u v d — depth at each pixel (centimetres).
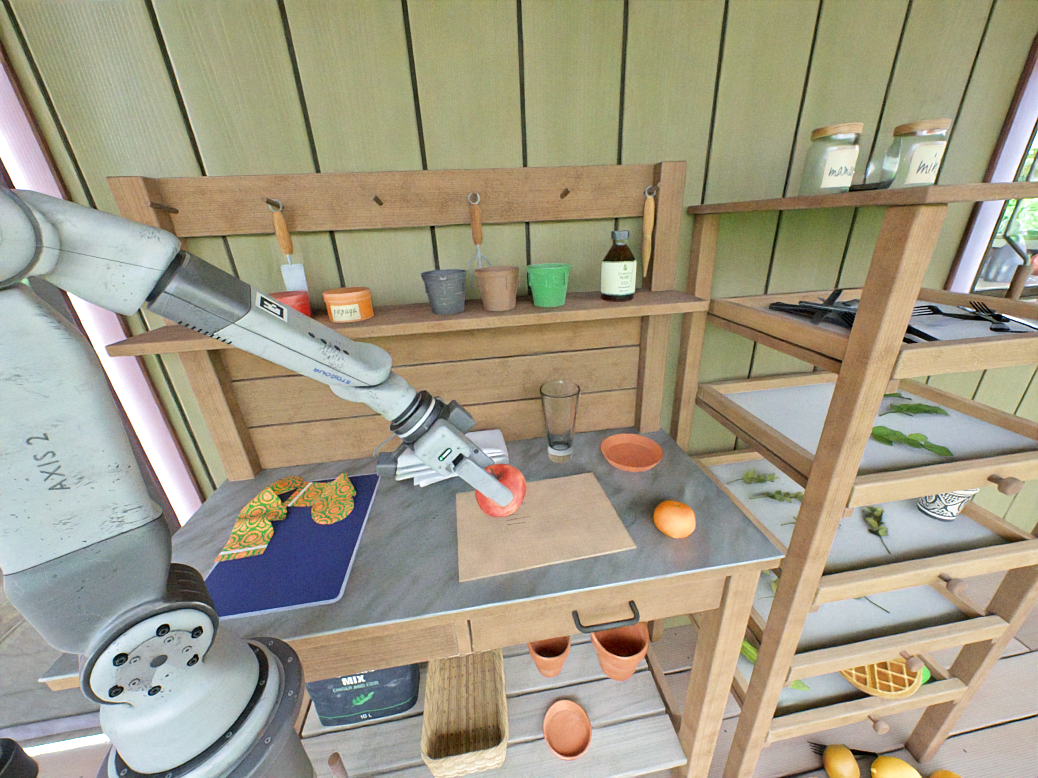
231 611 56.1
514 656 112.7
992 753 103.4
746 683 92.1
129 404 81.0
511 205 76.8
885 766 95.6
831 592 67.0
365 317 69.8
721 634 70.5
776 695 77.6
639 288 88.1
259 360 80.8
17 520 24.8
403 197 73.4
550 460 88.5
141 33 61.6
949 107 85.0
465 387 90.0
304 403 85.7
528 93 72.4
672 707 99.5
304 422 87.8
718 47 74.2
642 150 79.0
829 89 80.0
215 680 34.2
